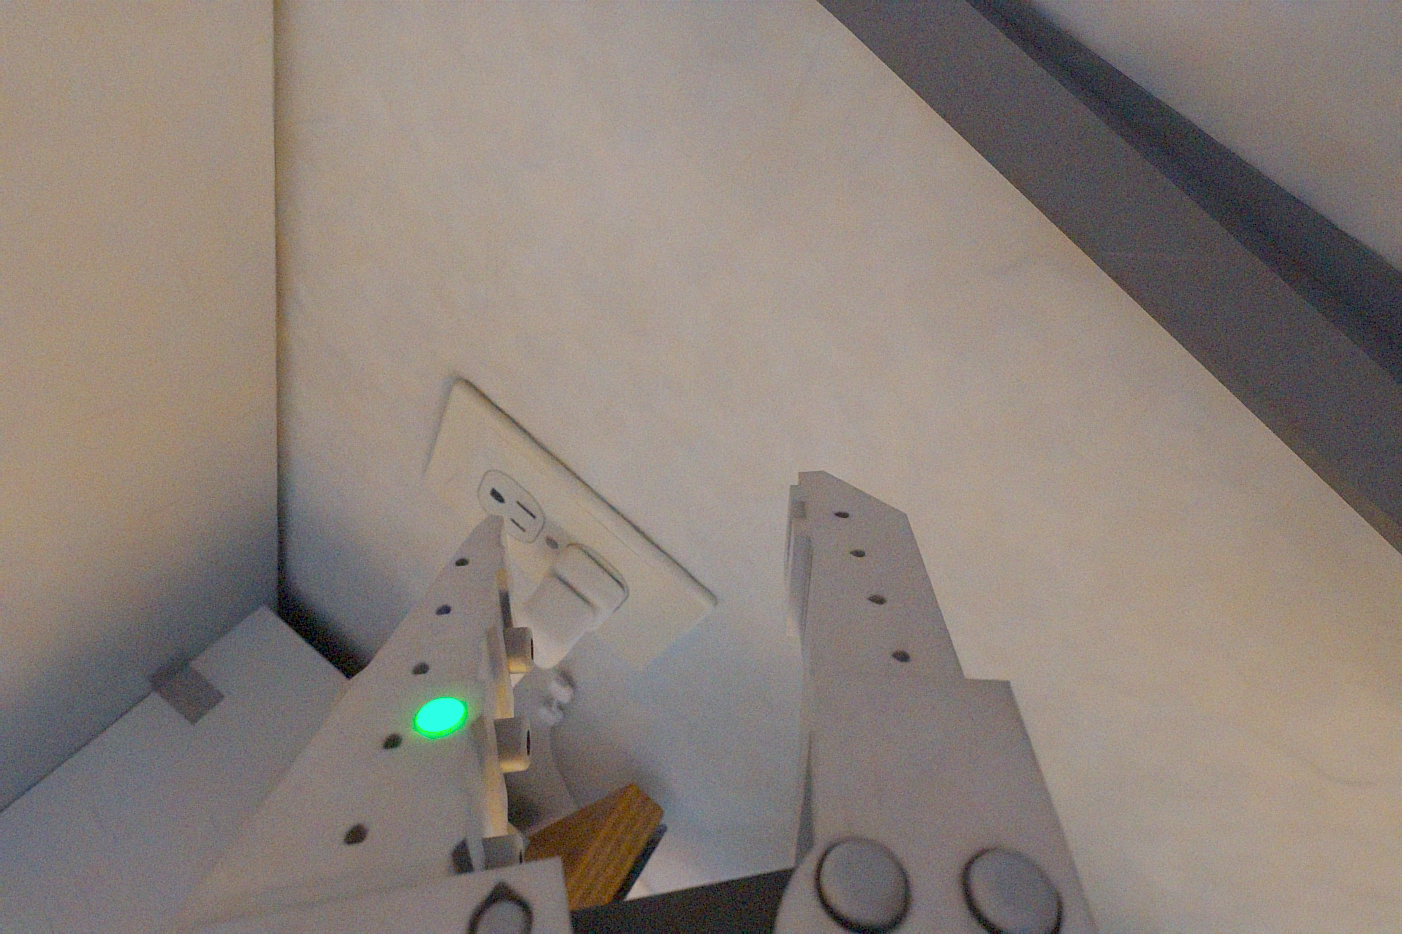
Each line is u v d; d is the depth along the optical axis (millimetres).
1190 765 188
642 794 353
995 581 187
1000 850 53
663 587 255
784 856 340
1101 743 199
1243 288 111
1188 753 186
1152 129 115
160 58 175
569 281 204
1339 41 102
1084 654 185
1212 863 203
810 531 106
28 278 187
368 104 205
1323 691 158
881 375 170
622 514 254
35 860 376
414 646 87
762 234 165
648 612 270
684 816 374
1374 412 110
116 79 170
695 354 196
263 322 276
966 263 146
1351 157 108
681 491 231
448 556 344
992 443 165
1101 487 158
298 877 62
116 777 405
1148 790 200
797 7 135
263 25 191
